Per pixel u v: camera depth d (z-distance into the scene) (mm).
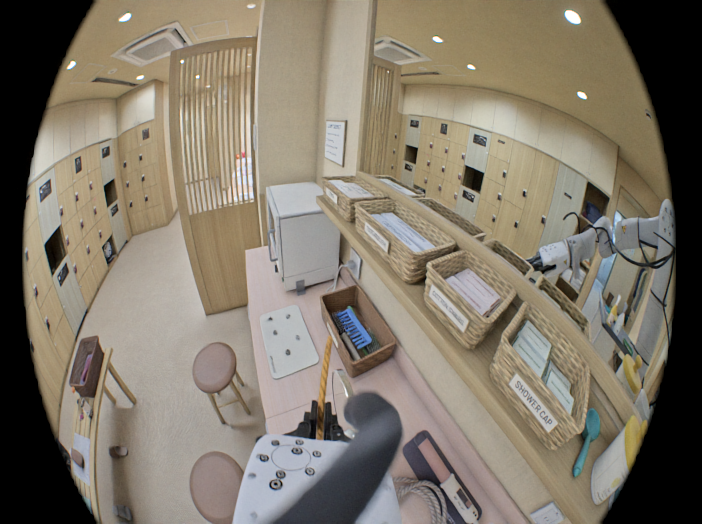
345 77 715
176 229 2934
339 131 813
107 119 1242
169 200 3131
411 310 335
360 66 612
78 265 873
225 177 1351
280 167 1059
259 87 821
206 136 1149
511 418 169
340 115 804
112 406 622
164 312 1564
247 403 1177
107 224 1674
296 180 1136
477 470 343
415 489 347
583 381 126
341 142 811
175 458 697
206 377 870
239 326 1675
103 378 484
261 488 73
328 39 789
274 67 809
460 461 394
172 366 1186
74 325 653
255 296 832
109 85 839
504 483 269
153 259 2181
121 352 1015
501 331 285
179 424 882
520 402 167
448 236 400
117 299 1428
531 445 133
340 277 998
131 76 1161
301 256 827
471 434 390
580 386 129
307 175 1156
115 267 1827
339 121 800
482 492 308
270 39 728
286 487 78
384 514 69
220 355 998
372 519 65
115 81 905
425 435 426
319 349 678
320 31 816
